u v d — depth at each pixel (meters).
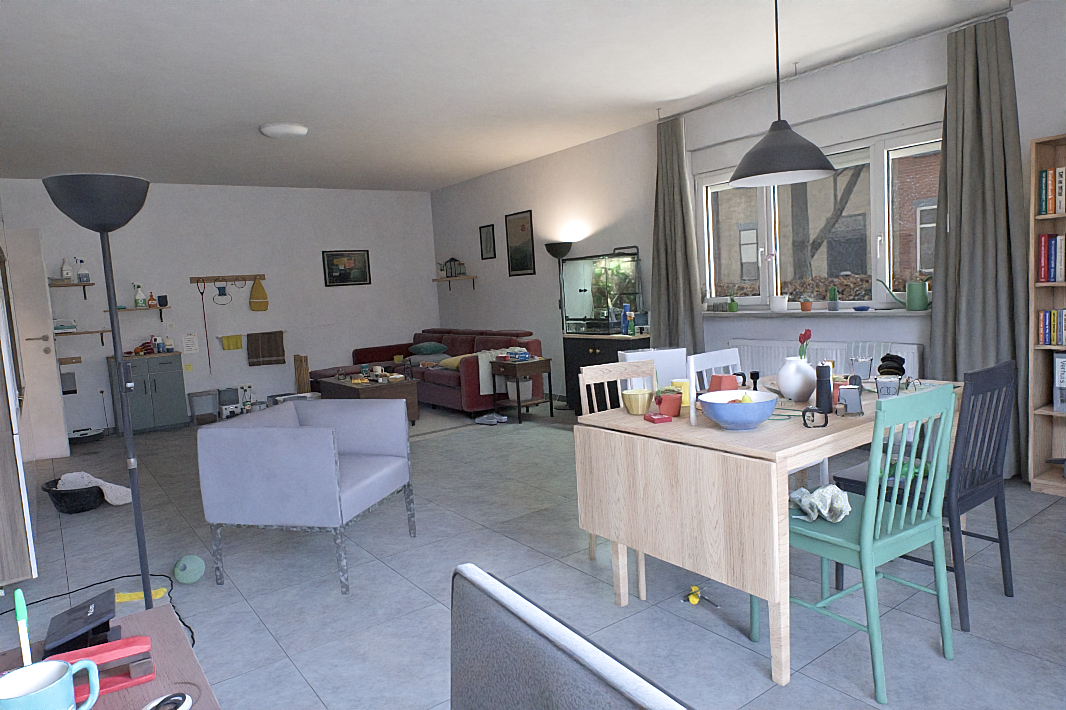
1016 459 3.802
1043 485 3.570
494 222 7.968
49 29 3.196
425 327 9.174
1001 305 3.662
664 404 2.448
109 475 5.285
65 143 5.328
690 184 5.654
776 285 4.949
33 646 1.069
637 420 2.431
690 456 2.110
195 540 3.685
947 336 3.895
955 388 2.645
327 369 7.929
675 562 2.211
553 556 3.154
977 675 2.053
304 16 3.233
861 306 4.497
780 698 2.003
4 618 2.876
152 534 3.830
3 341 2.890
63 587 3.164
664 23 3.618
